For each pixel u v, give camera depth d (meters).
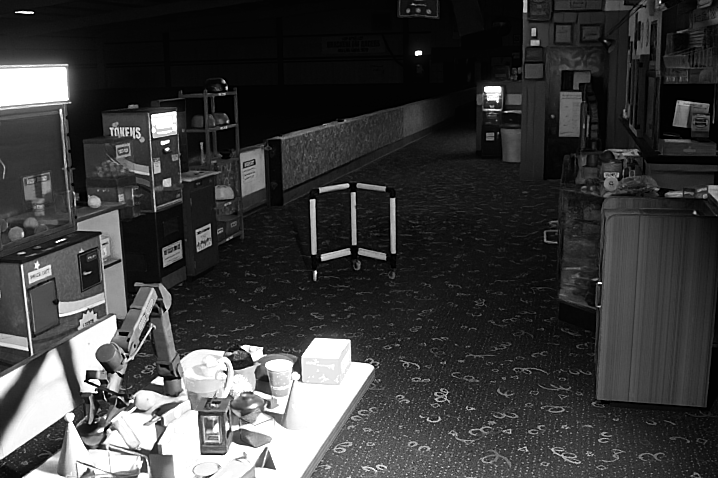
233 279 6.989
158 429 2.152
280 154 10.457
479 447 3.836
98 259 4.885
